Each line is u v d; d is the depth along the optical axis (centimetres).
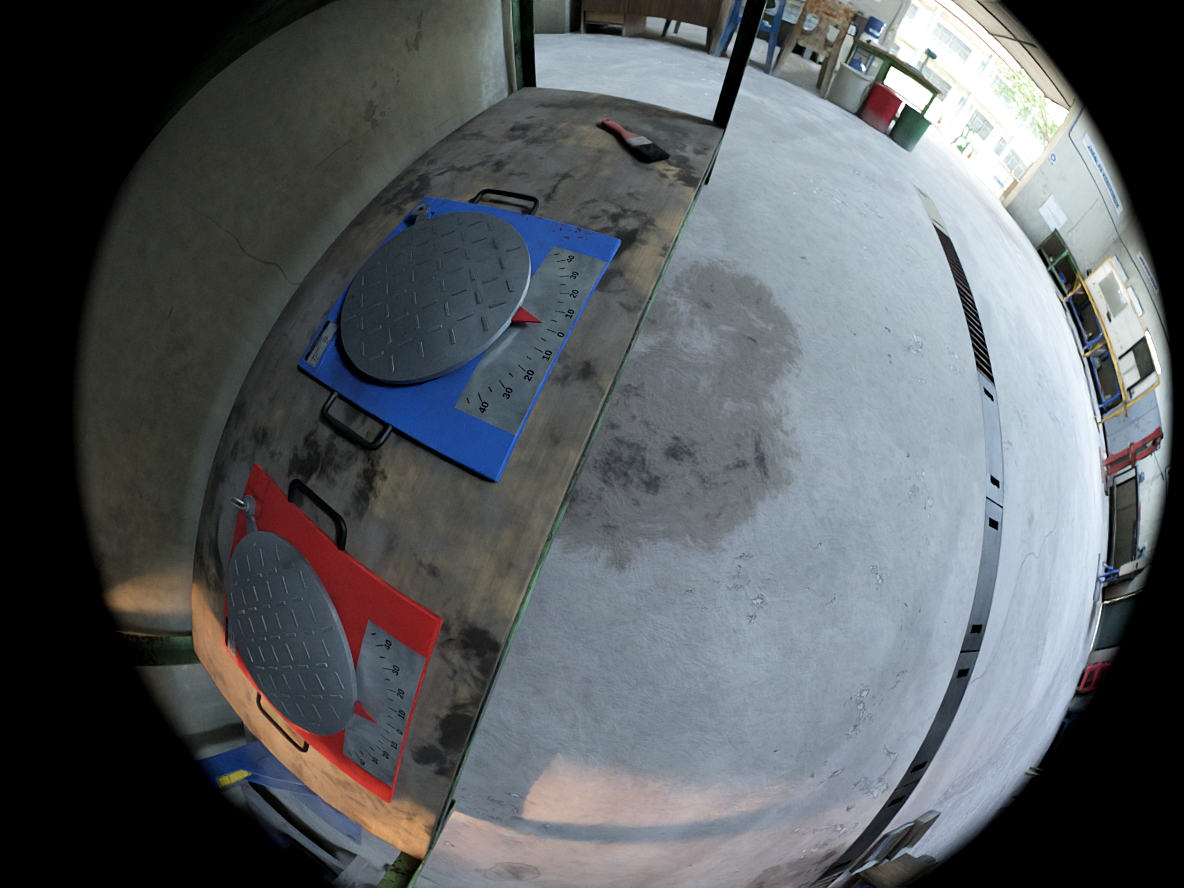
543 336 40.9
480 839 25.8
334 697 20.7
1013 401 78.0
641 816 33.4
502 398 37.8
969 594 51.5
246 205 24.3
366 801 15.2
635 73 126.4
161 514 15.9
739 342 68.4
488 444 35.9
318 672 21.5
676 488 57.3
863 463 61.9
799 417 63.9
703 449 60.0
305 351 37.3
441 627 29.5
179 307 17.7
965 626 48.1
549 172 54.6
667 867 25.2
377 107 39.0
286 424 34.5
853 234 89.8
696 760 39.5
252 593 22.6
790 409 64.3
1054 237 194.2
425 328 37.8
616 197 52.9
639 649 47.5
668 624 49.3
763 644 48.6
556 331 41.2
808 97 155.9
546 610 48.6
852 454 62.3
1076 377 120.8
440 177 53.3
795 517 57.0
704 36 214.3
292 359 37.9
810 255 81.6
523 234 46.6
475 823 28.2
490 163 55.2
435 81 47.3
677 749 40.5
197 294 21.0
